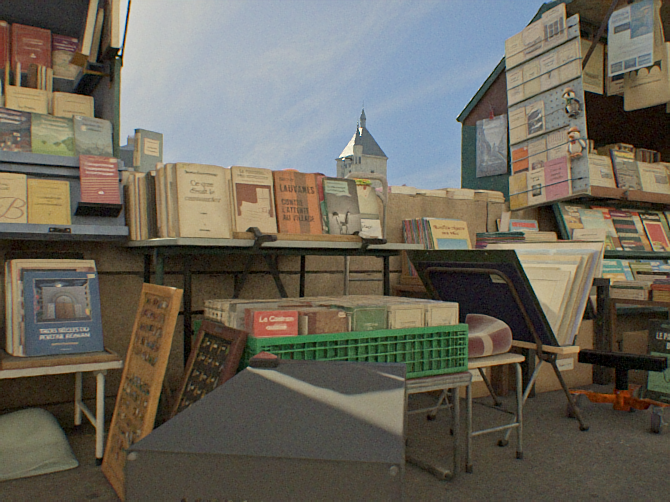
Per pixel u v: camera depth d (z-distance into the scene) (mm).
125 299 2129
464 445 1871
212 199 1605
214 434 650
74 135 1904
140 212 1854
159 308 1515
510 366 2672
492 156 3495
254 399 810
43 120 1876
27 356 1647
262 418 716
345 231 1822
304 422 701
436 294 2195
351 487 574
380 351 1421
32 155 1798
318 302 1548
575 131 2833
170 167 1624
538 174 3005
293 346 1291
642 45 2869
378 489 571
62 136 1894
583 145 2796
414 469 1654
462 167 3729
